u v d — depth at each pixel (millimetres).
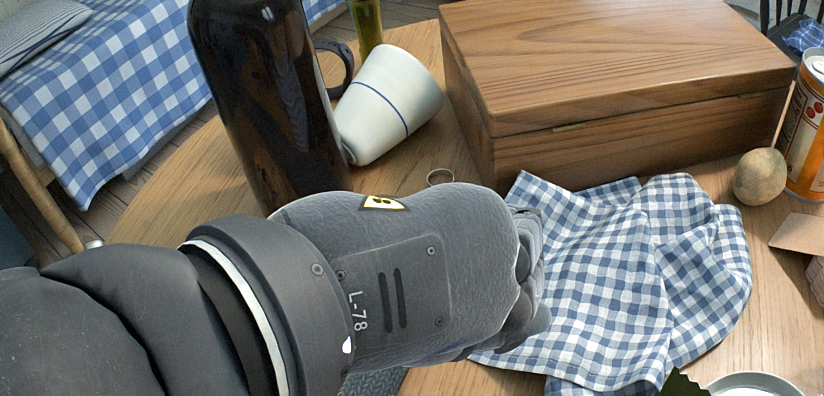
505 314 193
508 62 384
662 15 421
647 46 386
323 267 147
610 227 345
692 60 368
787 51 1081
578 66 373
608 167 396
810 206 365
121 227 441
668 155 400
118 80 1385
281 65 319
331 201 167
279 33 308
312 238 158
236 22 291
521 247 198
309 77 342
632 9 431
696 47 381
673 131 382
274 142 348
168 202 457
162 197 462
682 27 405
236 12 289
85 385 87
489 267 183
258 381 124
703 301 304
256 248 133
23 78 1243
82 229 1542
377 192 435
